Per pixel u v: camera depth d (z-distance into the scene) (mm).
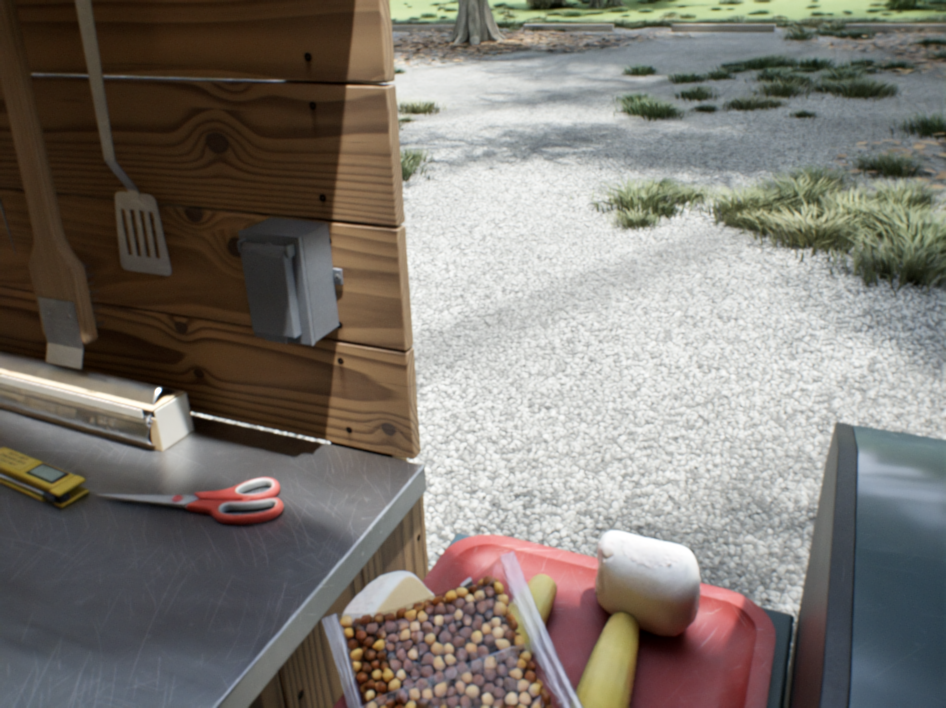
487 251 4493
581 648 698
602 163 6272
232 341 1011
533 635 675
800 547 2201
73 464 991
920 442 577
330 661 855
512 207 5258
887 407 2847
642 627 697
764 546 2211
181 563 820
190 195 943
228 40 841
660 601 665
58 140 989
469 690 562
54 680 690
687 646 696
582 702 601
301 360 979
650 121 7762
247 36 830
